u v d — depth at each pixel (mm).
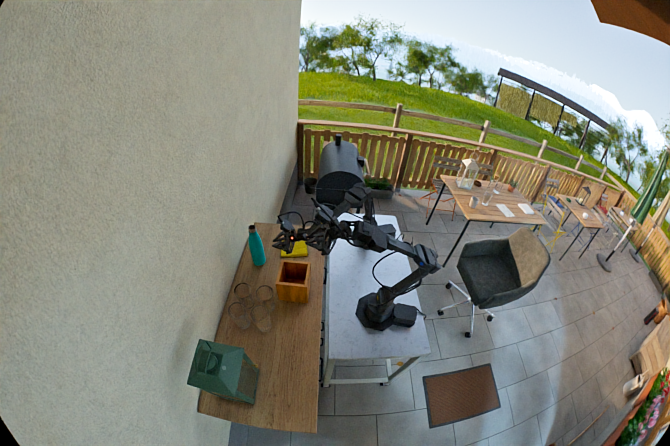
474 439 1010
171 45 439
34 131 129
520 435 916
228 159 993
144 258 469
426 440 1073
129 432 236
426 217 3091
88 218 285
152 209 503
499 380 1381
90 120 257
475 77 27090
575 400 958
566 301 1954
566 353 1418
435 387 1410
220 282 962
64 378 137
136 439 245
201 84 655
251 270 1162
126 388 300
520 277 1540
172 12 383
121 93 324
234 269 1141
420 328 1007
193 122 659
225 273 1022
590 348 1356
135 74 348
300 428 607
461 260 1768
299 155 3192
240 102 1032
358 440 1105
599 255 2532
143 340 418
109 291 332
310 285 1130
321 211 716
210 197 851
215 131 829
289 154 2605
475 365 1530
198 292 757
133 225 429
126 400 283
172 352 539
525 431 930
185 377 578
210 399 632
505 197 2329
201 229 790
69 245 232
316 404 689
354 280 1219
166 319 540
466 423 1134
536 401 1124
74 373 168
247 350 830
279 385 734
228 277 1058
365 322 1019
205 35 584
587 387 1003
